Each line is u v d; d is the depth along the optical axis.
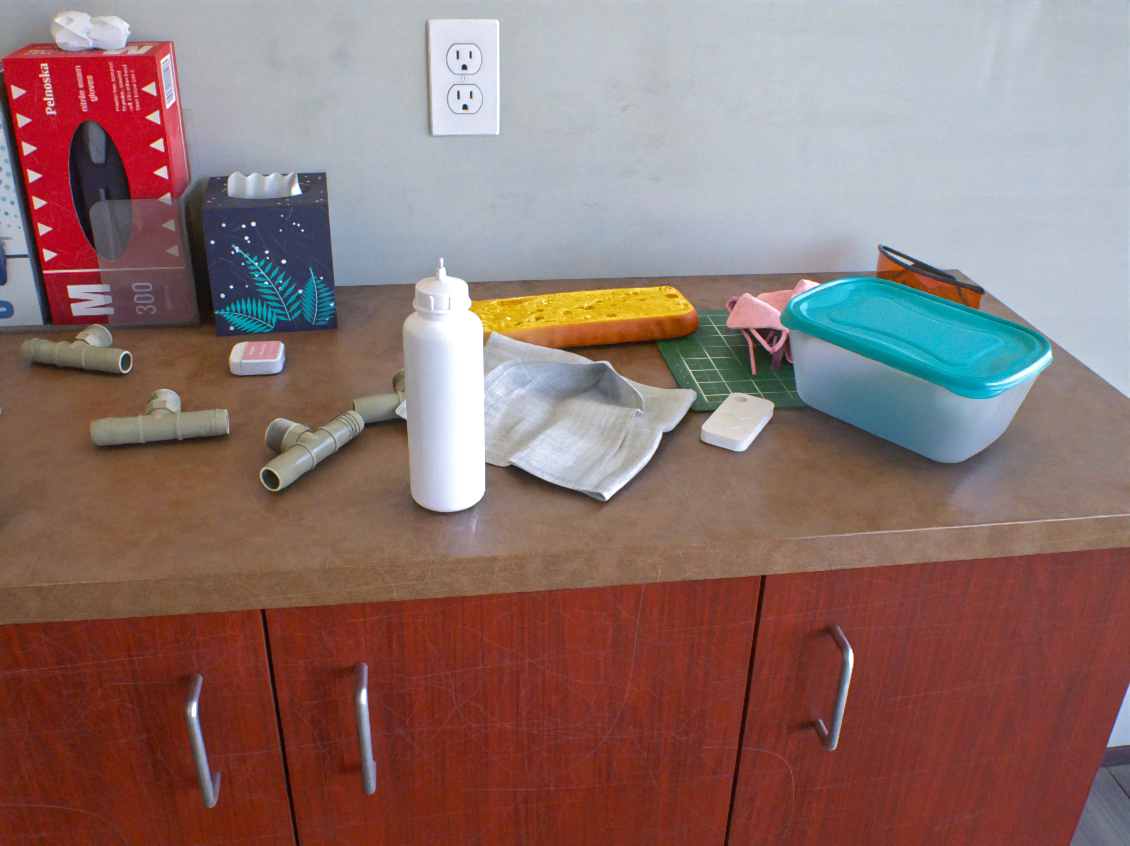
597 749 0.843
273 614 0.738
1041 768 0.935
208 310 1.078
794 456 0.842
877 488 0.801
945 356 0.814
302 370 0.959
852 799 0.916
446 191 1.118
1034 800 0.955
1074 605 0.847
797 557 0.750
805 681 0.841
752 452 0.846
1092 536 0.783
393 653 0.769
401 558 0.707
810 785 0.899
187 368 0.957
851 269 1.229
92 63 0.922
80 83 0.928
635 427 0.842
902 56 1.121
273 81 1.042
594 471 0.801
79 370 0.948
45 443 0.830
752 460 0.835
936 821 0.947
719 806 0.895
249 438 0.846
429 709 0.798
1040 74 1.152
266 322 1.025
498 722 0.814
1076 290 1.286
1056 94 1.165
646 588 0.774
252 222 0.978
